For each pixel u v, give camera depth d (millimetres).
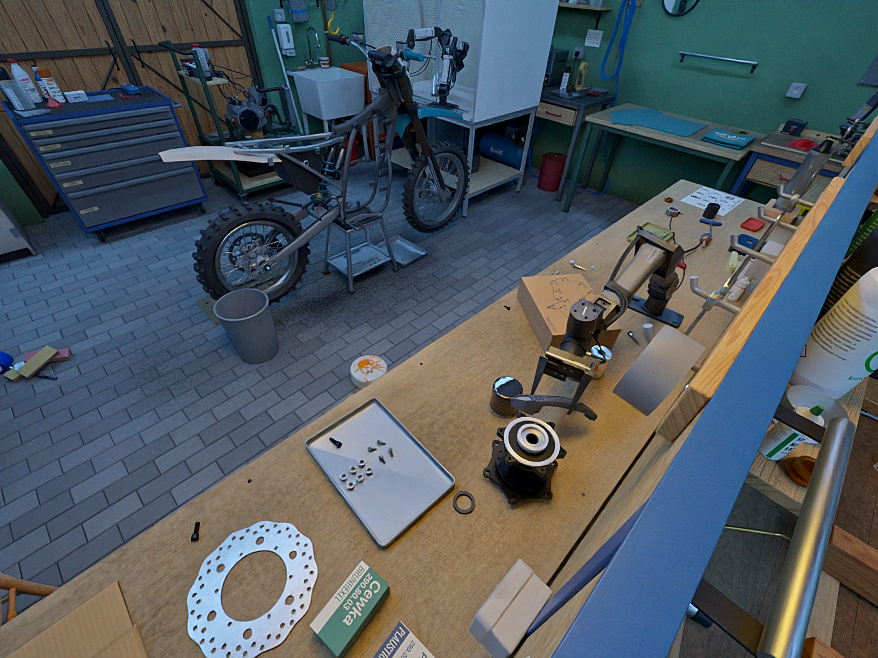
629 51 3441
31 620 643
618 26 3343
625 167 3910
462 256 3144
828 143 1630
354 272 2741
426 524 780
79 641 621
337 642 604
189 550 728
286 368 2209
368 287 2791
